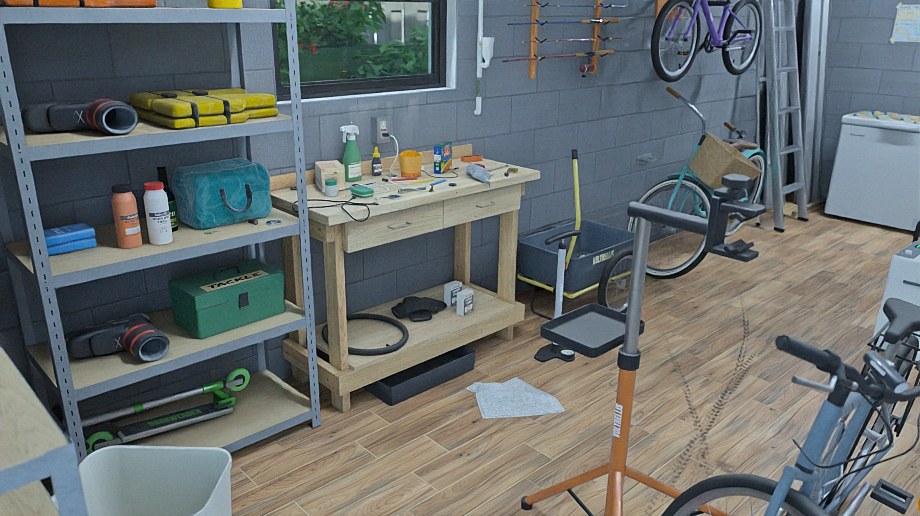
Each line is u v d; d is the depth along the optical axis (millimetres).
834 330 3858
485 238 3981
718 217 1670
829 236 5469
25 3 1850
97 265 2151
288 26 2363
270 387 3025
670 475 2638
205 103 2264
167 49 2540
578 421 2974
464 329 3351
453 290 3520
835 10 6072
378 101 3233
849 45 6053
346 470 2639
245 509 2428
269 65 2824
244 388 3014
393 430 2892
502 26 3646
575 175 3569
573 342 1952
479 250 3972
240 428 2731
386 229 2860
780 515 2055
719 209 1662
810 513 1491
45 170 2372
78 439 2237
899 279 3464
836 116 6254
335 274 2799
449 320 3385
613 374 3360
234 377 2840
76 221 2480
